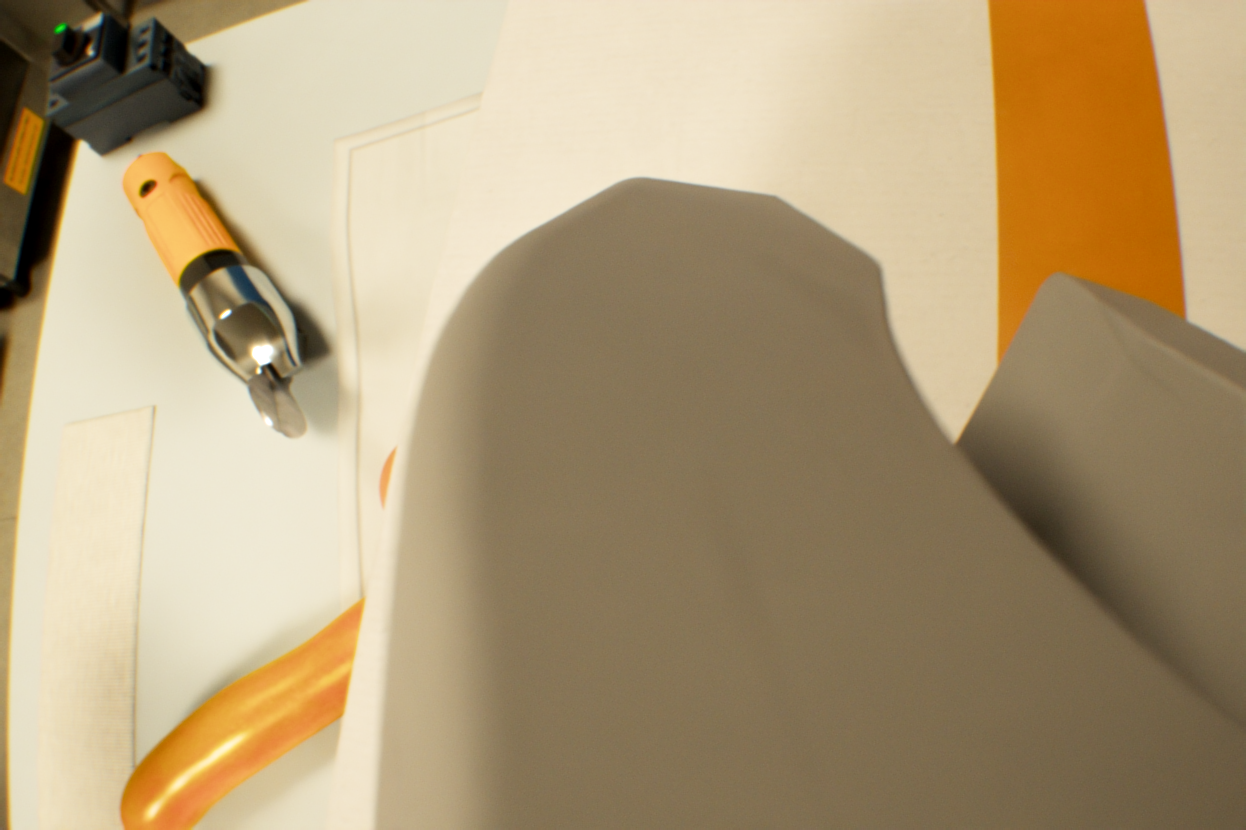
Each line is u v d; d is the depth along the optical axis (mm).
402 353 475
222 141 564
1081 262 144
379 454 460
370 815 148
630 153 176
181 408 503
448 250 180
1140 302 91
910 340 149
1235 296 136
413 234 497
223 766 389
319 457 469
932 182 157
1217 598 65
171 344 520
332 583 445
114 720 452
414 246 494
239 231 534
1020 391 97
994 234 151
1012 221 150
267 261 520
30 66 1751
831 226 159
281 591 451
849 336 52
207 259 473
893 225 156
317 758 419
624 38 186
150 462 498
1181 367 70
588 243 60
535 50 192
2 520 1630
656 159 174
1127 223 144
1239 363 75
